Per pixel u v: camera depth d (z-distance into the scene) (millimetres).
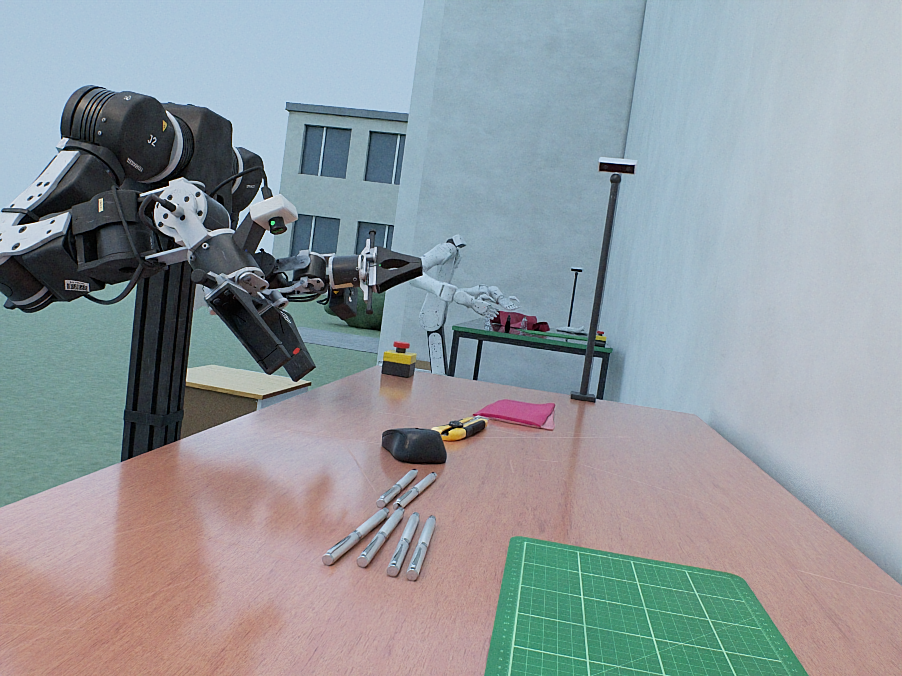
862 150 995
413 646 443
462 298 3901
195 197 676
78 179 758
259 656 407
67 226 691
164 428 1005
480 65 6252
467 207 6351
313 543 588
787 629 538
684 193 2558
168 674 376
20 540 511
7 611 412
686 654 474
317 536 605
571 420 1370
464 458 953
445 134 6340
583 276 6230
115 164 800
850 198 1017
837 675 473
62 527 545
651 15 5239
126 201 693
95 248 712
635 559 646
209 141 963
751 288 1487
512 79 6216
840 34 1145
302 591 498
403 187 6430
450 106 6317
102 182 790
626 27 6036
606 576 596
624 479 954
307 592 498
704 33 2593
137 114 803
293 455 851
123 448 1006
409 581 540
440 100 6327
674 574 621
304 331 11354
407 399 1357
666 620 524
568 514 765
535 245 6278
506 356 6381
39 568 473
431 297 4430
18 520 545
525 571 585
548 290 6285
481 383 1729
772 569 671
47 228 690
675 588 589
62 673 362
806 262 1169
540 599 534
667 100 3484
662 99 3716
